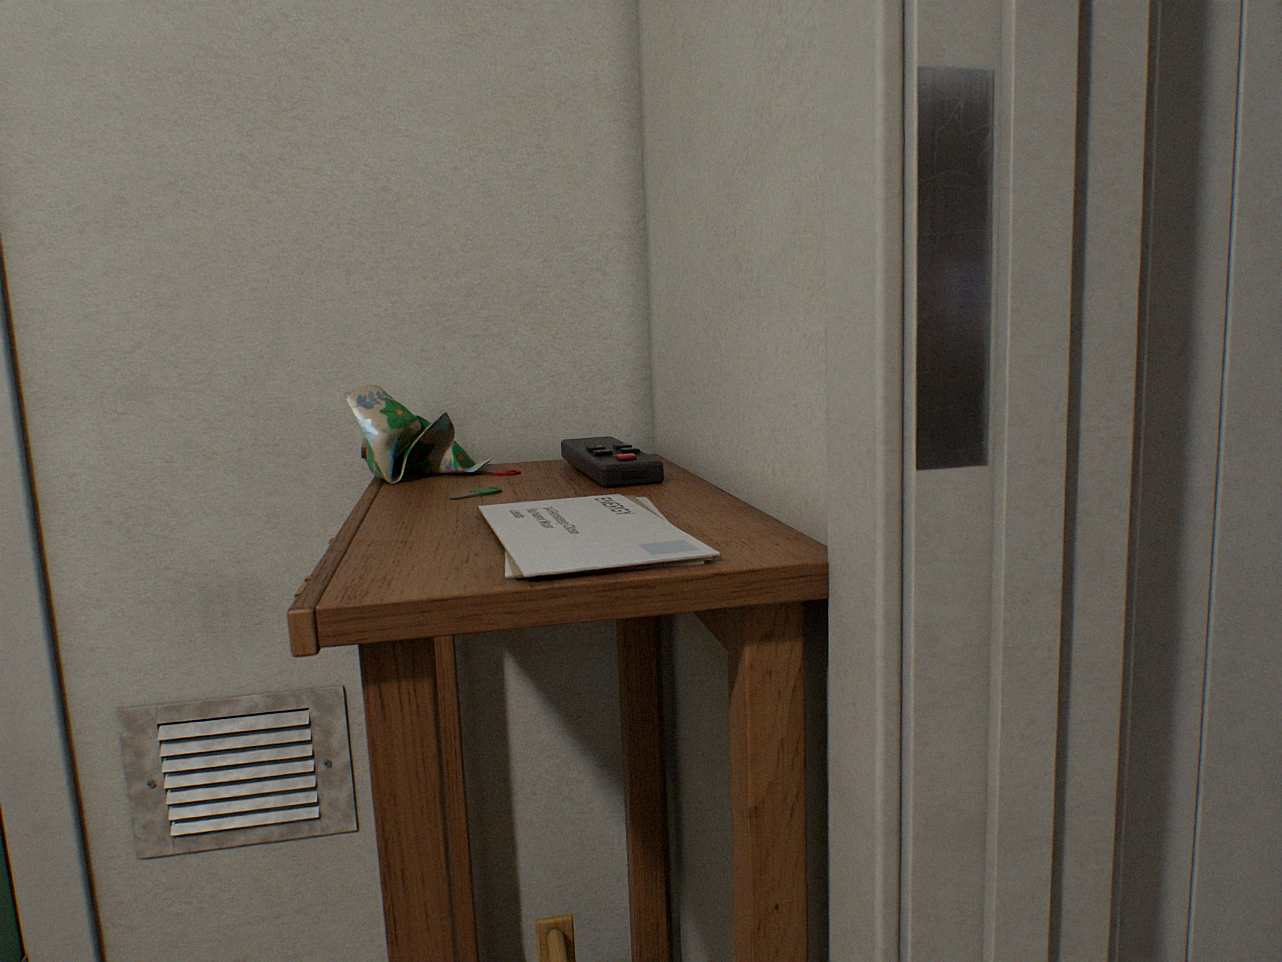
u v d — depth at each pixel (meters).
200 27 0.884
